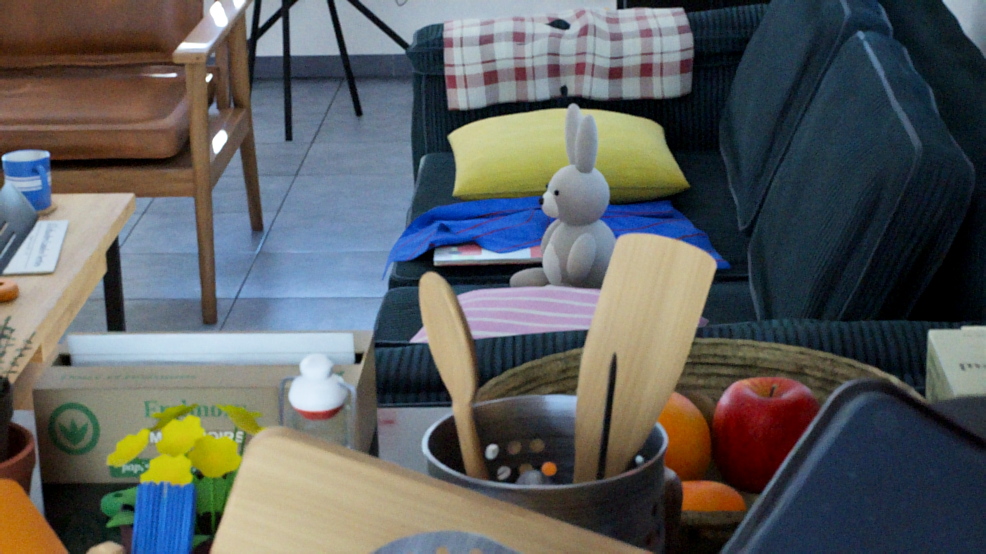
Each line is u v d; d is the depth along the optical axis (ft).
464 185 12.353
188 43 14.919
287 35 19.782
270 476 3.084
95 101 15.484
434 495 3.082
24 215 4.337
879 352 8.171
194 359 5.266
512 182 12.363
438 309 3.524
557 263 10.867
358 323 15.239
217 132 16.002
